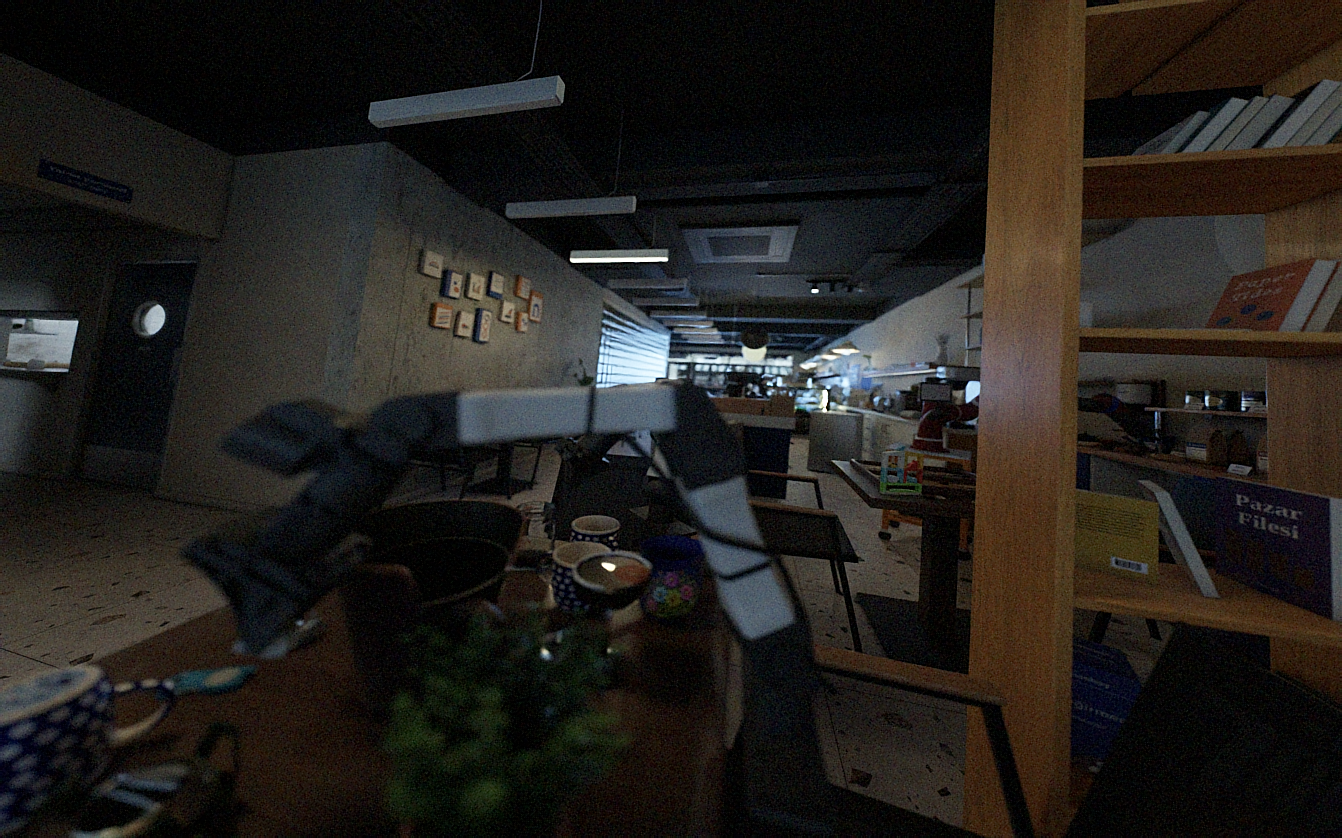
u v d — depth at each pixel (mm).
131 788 276
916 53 1839
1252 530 698
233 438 293
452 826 214
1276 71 787
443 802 209
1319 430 700
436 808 207
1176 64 784
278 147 2587
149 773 286
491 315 3389
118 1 1796
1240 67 783
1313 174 661
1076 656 696
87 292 2878
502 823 214
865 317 7311
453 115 1490
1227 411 1612
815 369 13901
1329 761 357
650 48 1892
